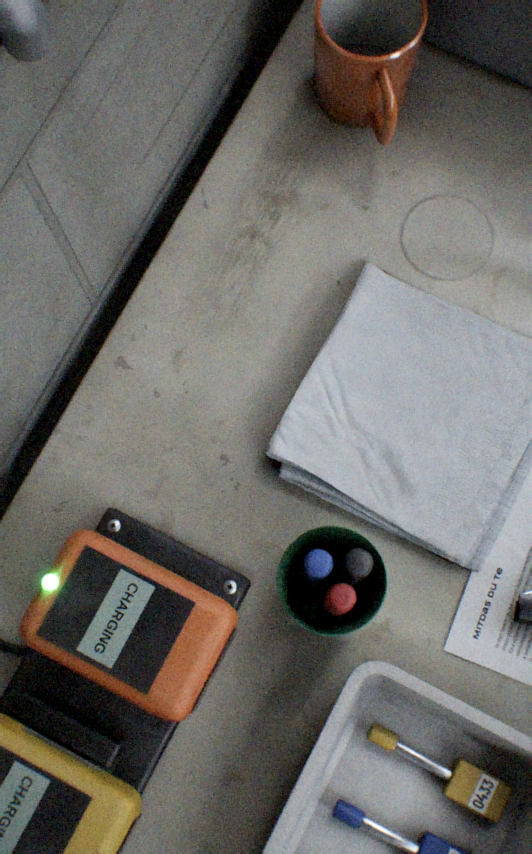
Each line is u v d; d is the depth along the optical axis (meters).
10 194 0.558
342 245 0.780
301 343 0.763
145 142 0.710
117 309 0.827
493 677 0.705
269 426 0.749
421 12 0.718
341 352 0.740
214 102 0.808
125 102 0.645
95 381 0.760
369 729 0.696
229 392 0.755
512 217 0.782
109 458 0.746
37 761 0.532
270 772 0.694
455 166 0.792
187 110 0.759
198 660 0.541
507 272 0.772
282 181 0.793
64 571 0.553
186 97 0.744
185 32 0.683
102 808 0.525
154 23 0.629
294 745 0.698
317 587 0.672
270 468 0.742
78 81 0.570
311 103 0.807
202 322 0.768
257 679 0.708
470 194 0.787
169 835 0.686
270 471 0.741
